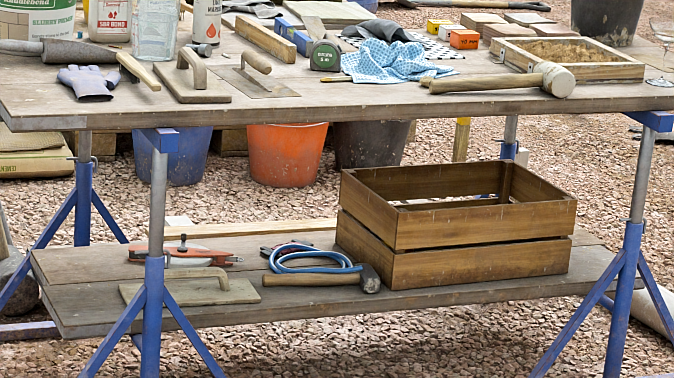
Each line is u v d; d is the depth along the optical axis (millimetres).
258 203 4990
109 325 3324
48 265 3595
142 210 4820
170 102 3146
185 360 3804
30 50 3332
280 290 3568
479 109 3372
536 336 4145
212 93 3175
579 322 3691
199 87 3193
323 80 3400
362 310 3564
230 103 3177
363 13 5567
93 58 3361
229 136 5388
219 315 3422
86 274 3562
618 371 3778
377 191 3891
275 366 3808
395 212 3570
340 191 3846
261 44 3660
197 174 5096
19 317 3967
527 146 5849
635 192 3634
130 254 3661
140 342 3326
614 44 4006
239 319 3445
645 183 3622
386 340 4018
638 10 4001
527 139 5958
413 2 8110
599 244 4058
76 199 3775
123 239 3859
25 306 3958
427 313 4221
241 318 3446
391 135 5244
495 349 4023
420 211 3578
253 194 5061
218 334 3978
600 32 3991
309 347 3944
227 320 3434
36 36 3393
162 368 3752
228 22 5354
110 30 3576
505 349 4033
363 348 3961
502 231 3696
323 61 3485
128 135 5571
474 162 3987
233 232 4140
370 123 5206
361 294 3586
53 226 3775
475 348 4026
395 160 5316
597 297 3687
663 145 6028
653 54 3960
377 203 3655
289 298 3526
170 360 3798
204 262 3640
